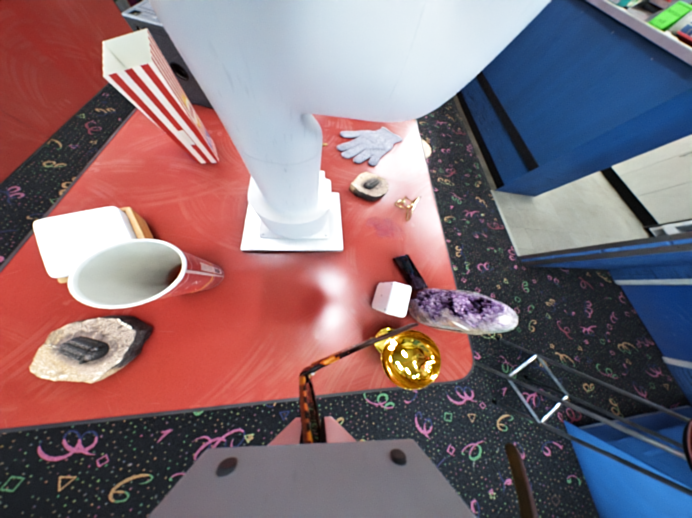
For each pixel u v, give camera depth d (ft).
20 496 1.788
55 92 1.457
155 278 0.681
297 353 0.789
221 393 0.686
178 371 0.686
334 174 1.265
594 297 4.567
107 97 3.950
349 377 0.793
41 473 1.866
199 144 0.948
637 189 6.672
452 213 4.735
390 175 1.382
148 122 1.118
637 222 6.579
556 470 2.842
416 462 0.192
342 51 0.237
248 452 0.199
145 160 1.010
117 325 0.649
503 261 4.419
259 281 0.876
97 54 1.695
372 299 0.957
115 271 0.557
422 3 0.211
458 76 0.280
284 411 2.455
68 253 0.669
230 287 0.839
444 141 6.085
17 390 0.587
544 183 5.117
